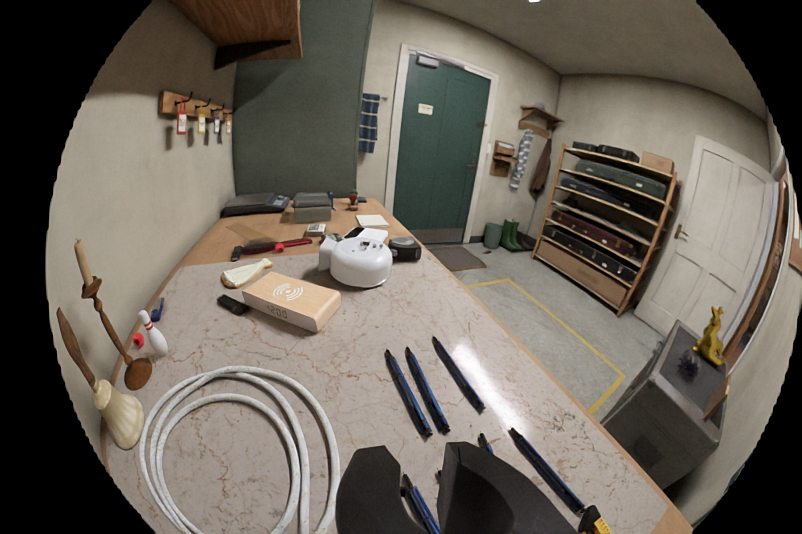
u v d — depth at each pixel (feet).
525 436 0.656
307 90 2.441
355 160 3.203
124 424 0.235
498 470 0.259
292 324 1.001
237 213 2.203
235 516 0.272
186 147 1.243
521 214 10.840
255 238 1.758
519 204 10.478
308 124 2.678
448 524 0.272
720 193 3.240
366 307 1.201
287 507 0.354
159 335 0.597
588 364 4.458
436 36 5.602
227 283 1.135
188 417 0.468
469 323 1.188
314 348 0.905
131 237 0.695
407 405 0.743
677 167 4.728
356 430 0.634
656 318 5.653
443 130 7.405
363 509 0.174
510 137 8.559
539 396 0.810
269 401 0.647
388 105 6.304
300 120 2.605
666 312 5.317
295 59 2.149
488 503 0.219
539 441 0.635
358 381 0.805
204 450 0.403
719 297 3.550
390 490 0.215
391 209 8.003
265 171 2.713
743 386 1.009
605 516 0.334
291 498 0.380
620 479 0.440
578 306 6.636
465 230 9.822
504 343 1.078
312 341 0.937
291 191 3.007
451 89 6.760
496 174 9.099
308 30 1.989
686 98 3.500
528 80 7.542
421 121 6.977
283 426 0.567
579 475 0.499
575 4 2.940
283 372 0.768
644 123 5.394
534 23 4.616
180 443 0.373
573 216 7.791
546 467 0.530
